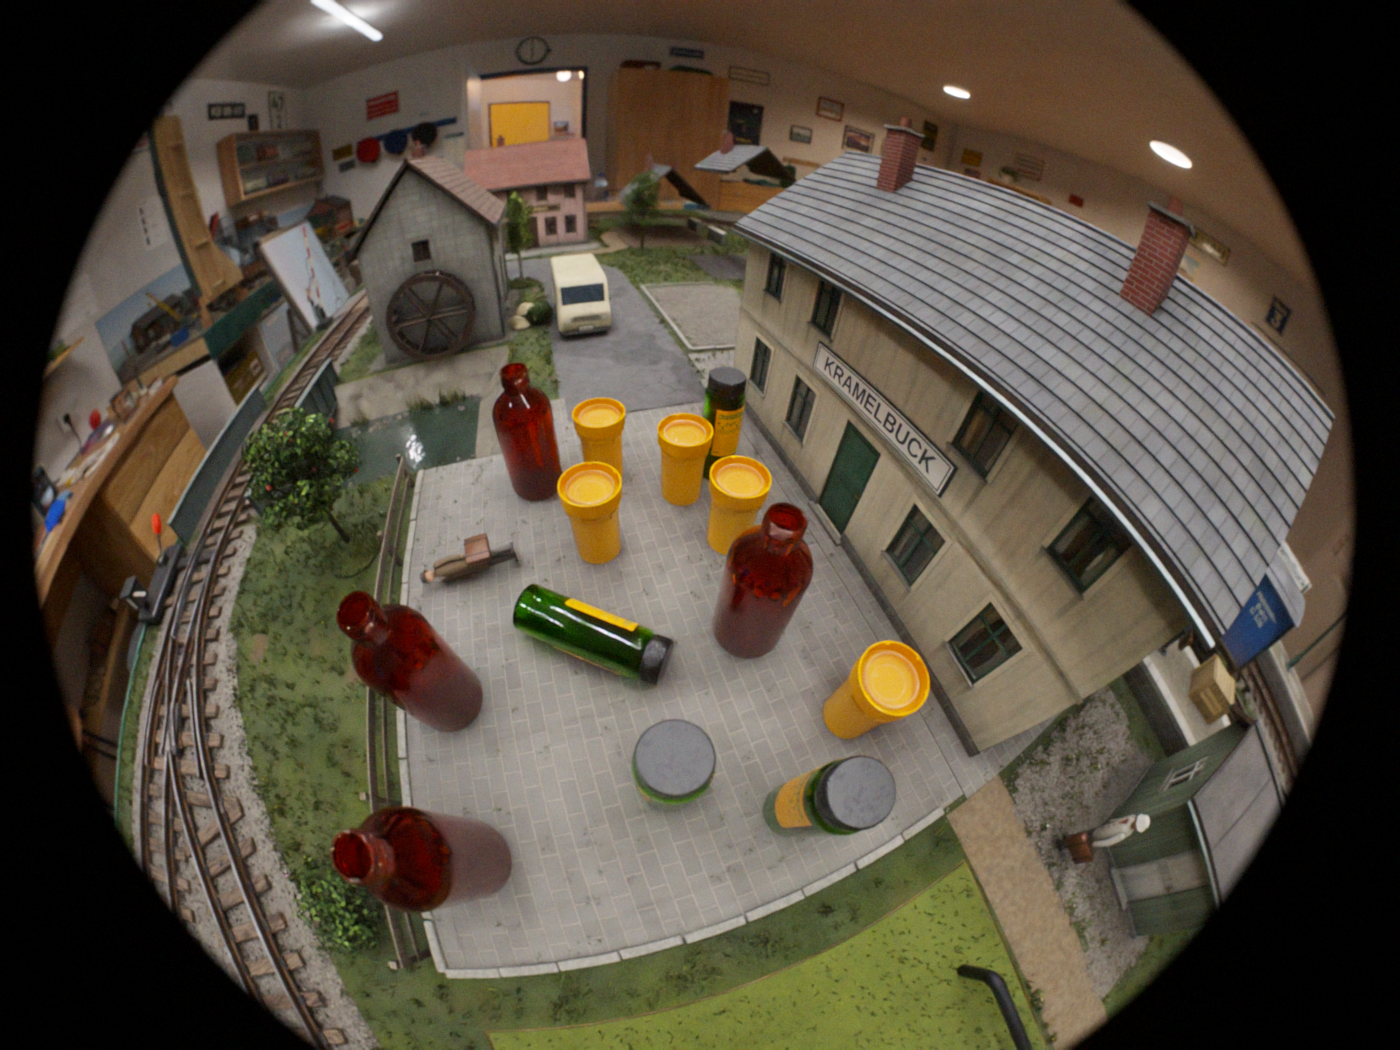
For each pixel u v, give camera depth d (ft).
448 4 3.487
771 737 0.750
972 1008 0.287
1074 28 1.654
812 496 1.201
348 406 1.599
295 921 0.289
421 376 1.707
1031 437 0.524
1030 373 0.494
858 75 9.033
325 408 1.467
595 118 9.301
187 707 0.482
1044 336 0.495
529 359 1.716
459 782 0.620
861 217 0.856
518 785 0.639
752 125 10.699
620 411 1.122
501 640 0.846
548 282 2.495
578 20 5.931
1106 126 4.104
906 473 0.825
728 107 10.043
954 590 0.739
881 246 0.777
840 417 1.005
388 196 1.180
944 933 0.431
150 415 1.964
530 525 1.078
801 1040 0.309
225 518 0.949
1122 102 2.694
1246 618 0.542
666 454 1.049
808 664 0.864
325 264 4.049
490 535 1.043
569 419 1.412
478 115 7.461
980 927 0.427
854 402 0.933
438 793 0.595
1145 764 0.587
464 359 1.763
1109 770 0.609
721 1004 0.376
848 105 10.556
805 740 0.747
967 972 0.342
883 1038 0.285
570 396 1.510
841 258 0.830
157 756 0.348
